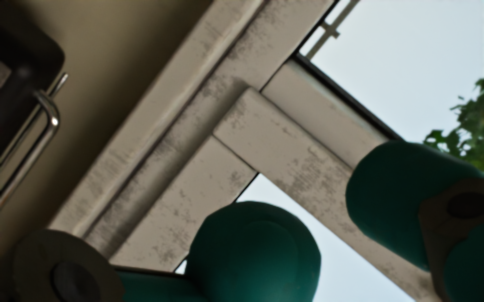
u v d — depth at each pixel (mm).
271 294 136
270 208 145
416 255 162
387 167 170
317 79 793
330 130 777
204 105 800
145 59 770
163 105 707
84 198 758
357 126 769
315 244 145
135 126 720
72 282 116
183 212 820
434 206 157
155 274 136
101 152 739
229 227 140
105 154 737
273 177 783
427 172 163
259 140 774
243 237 137
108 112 798
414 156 170
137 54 770
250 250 136
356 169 178
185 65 690
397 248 168
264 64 771
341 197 773
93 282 119
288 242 138
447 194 159
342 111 769
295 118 781
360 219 175
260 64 772
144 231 838
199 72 692
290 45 759
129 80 781
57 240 120
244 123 772
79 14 771
